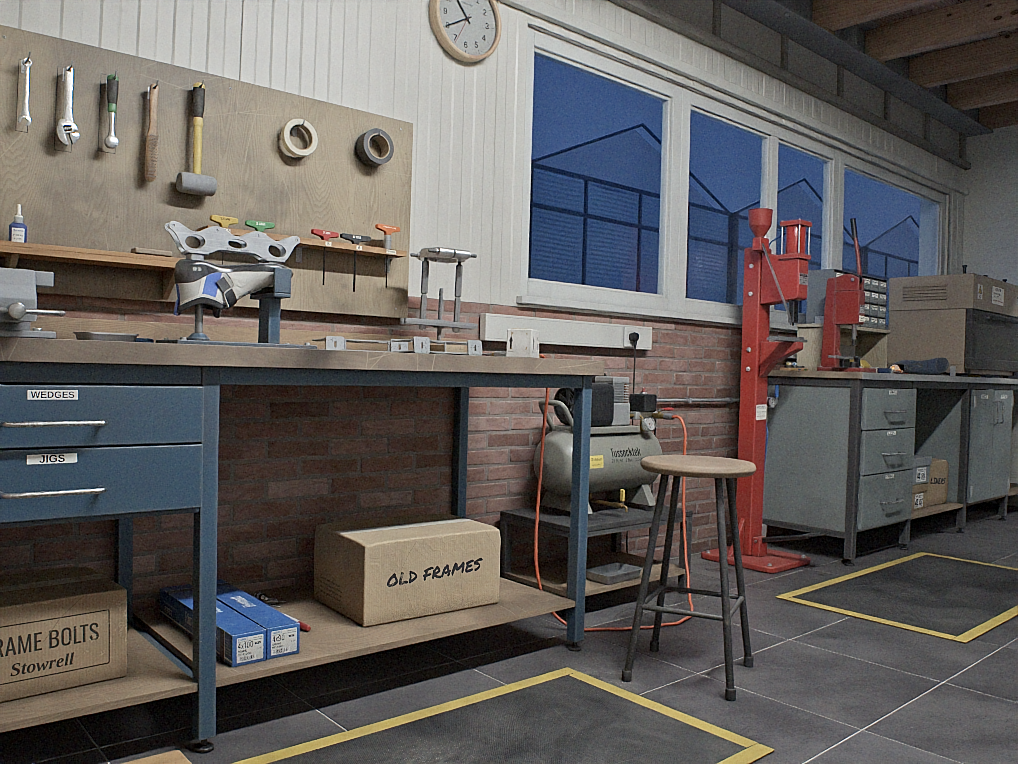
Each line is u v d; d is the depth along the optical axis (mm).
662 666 2455
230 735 1903
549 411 3361
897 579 3559
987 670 2450
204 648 1802
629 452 3155
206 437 1792
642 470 3208
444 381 2208
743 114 4224
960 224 6035
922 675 2406
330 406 2721
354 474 2788
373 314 2771
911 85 5032
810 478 3995
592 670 2409
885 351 4680
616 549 3549
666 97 3845
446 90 2977
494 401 3175
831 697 2232
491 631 2747
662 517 3165
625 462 3133
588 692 2226
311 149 2549
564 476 2987
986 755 1879
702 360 4017
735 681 2343
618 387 3221
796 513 4049
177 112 2326
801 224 3693
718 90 4030
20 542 2136
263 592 2544
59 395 1579
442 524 2532
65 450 1589
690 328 3944
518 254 3223
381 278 2787
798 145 4582
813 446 3985
